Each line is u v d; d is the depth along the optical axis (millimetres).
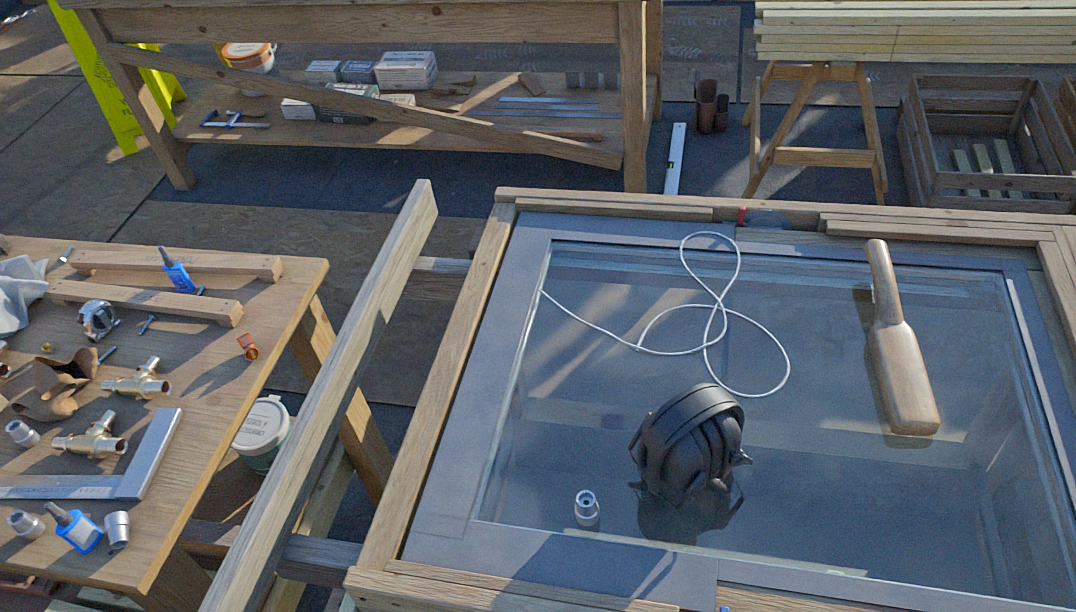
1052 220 1197
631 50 2279
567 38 2319
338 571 1068
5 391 1292
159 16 2573
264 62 3132
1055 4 1998
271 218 2946
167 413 1200
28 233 3056
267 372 1280
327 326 1555
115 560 1043
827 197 2694
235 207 3023
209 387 1249
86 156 3429
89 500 1117
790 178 2789
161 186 3205
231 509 1705
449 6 2323
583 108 2861
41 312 1427
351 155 3209
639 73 2330
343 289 2616
